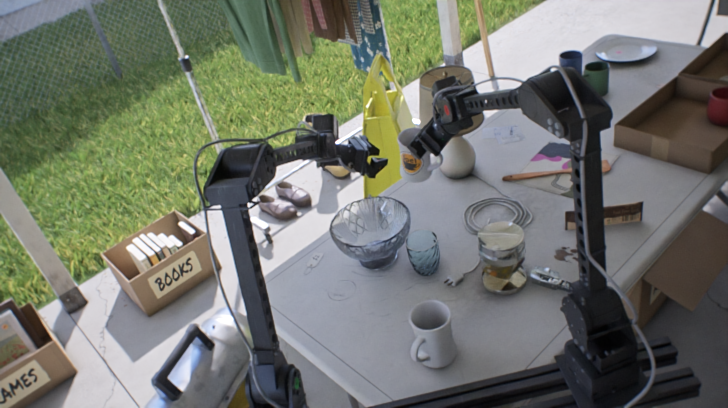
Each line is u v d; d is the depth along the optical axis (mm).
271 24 2644
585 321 1041
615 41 2327
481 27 3848
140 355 2559
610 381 1080
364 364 1335
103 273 3089
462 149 1782
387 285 1523
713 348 2043
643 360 1161
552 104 937
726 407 1868
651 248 1445
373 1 3012
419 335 1241
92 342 2685
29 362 2400
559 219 1594
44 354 2430
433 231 1658
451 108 1319
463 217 1672
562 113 914
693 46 2216
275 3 2503
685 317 2166
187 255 2773
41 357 2426
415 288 1494
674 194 1584
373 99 2305
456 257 1555
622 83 2102
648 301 2105
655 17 4244
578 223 997
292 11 2688
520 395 1177
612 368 1068
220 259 2988
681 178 1630
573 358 1110
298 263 1662
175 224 3053
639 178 1665
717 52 2105
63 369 2505
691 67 1986
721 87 1777
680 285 1966
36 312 2716
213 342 2016
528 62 4070
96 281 3046
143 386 2415
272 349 1046
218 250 3052
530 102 955
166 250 2770
